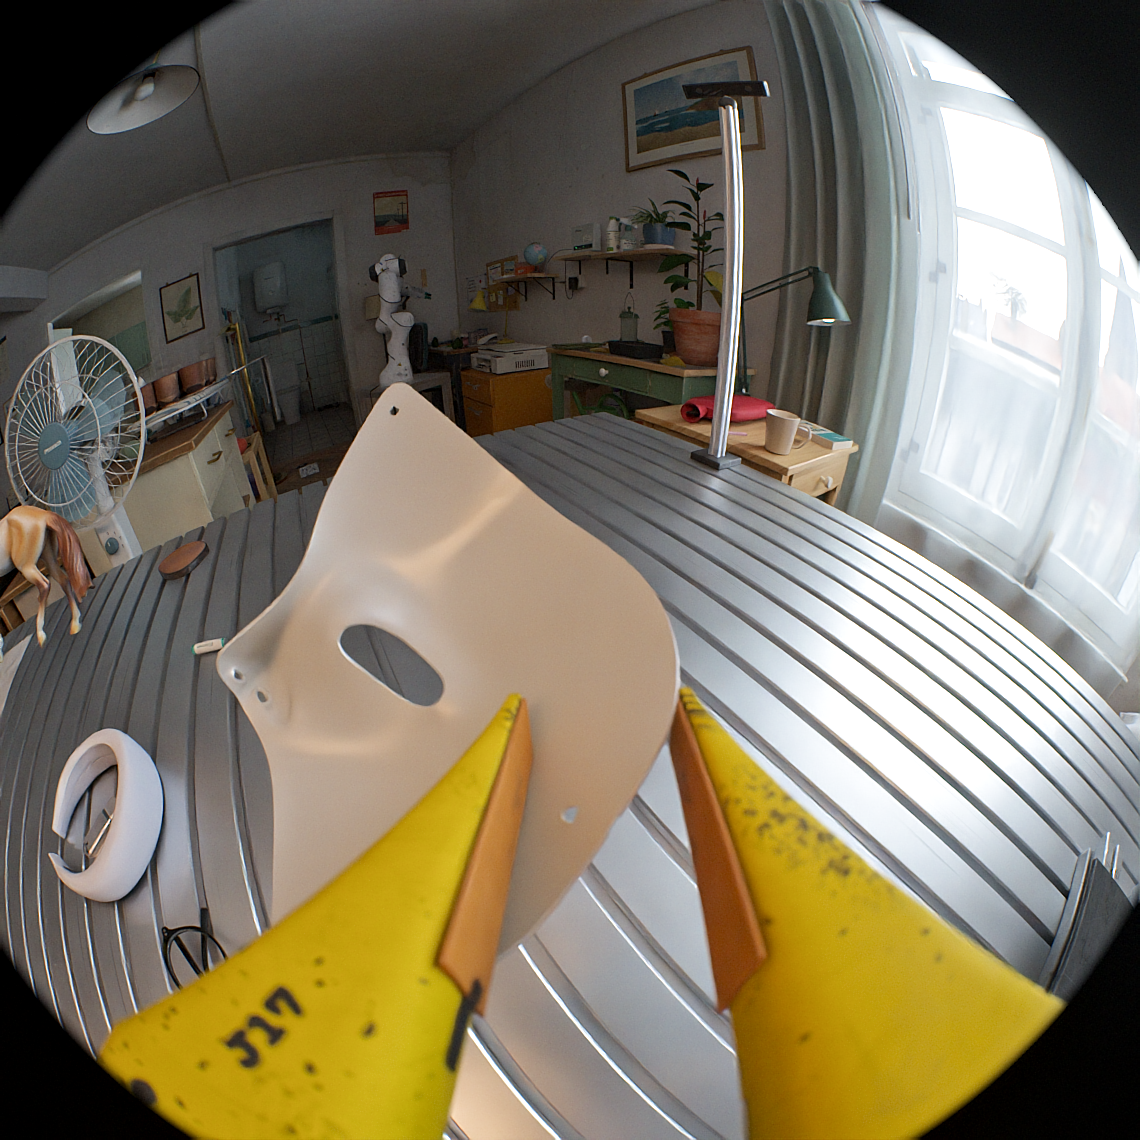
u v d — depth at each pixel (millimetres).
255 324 3881
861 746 227
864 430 1045
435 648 139
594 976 140
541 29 697
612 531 457
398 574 146
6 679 222
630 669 103
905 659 290
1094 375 296
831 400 1024
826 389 1006
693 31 536
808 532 454
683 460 635
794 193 748
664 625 104
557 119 1378
